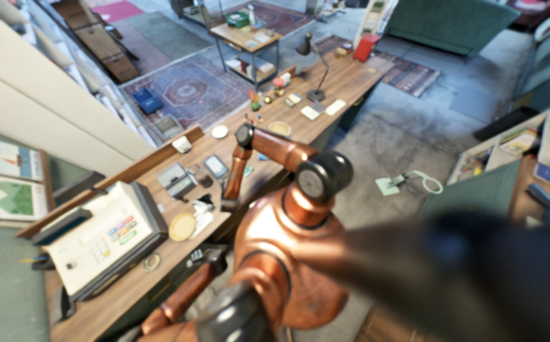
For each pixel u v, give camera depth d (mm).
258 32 2585
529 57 3120
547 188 940
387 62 1667
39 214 905
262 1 5827
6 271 692
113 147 1687
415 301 55
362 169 2006
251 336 219
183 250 810
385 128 2350
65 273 656
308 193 377
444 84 2839
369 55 1671
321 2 4767
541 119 1431
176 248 817
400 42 3734
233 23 2709
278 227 458
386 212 1718
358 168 2016
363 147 2185
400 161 2045
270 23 4671
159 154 1048
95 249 692
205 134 1230
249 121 1286
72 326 675
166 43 4232
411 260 56
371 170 1993
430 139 2210
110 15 5680
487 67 3060
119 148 1735
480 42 2857
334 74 1591
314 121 1256
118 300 715
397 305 65
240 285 277
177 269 905
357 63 1683
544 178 956
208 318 226
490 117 2373
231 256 1559
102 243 703
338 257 118
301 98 1393
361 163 2053
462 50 3081
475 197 1163
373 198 1805
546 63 2517
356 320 1285
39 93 1132
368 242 86
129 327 942
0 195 831
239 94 2925
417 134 2266
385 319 1098
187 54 3848
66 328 672
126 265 723
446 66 3134
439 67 3126
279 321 299
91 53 3284
